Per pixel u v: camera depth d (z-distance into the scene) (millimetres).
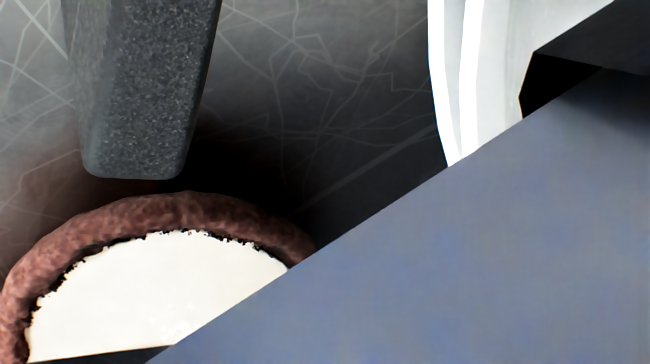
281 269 298
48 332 298
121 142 217
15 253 302
